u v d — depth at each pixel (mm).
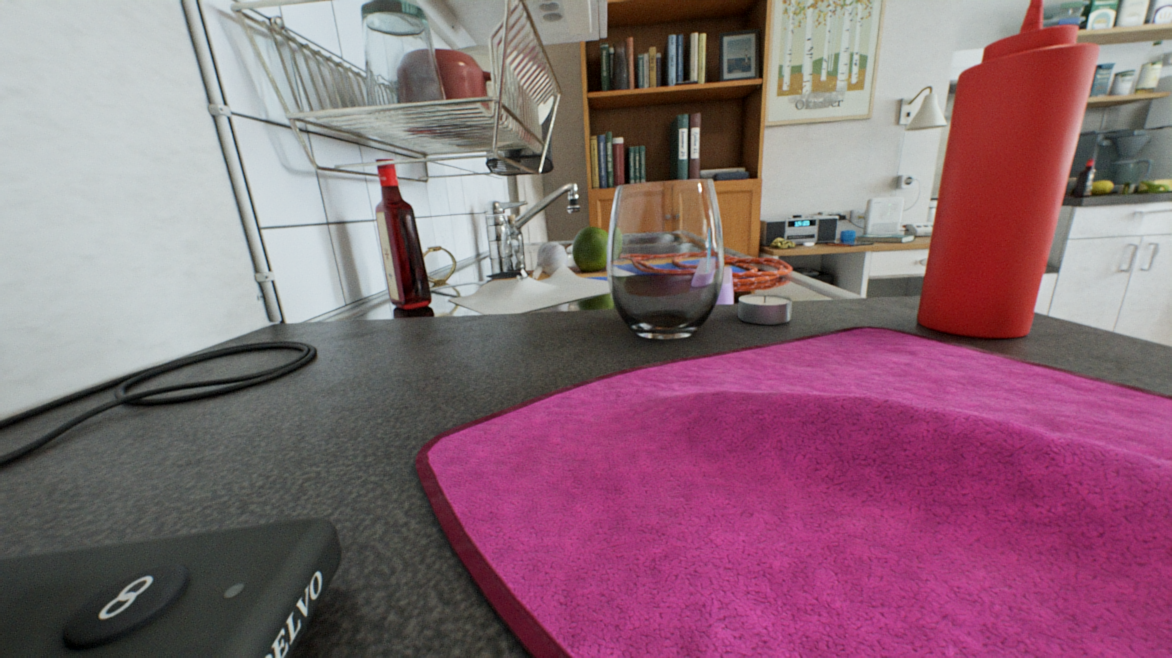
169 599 83
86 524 140
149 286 303
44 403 245
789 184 2169
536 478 146
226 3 366
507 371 251
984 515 109
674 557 107
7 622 82
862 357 233
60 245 255
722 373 223
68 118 261
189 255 333
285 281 420
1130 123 2420
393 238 485
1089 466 108
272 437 190
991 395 183
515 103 484
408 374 256
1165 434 146
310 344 318
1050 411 164
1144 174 2304
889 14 1939
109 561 96
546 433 174
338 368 273
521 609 98
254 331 383
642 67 1934
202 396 237
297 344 320
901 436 123
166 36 322
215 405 228
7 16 236
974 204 244
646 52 2021
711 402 161
